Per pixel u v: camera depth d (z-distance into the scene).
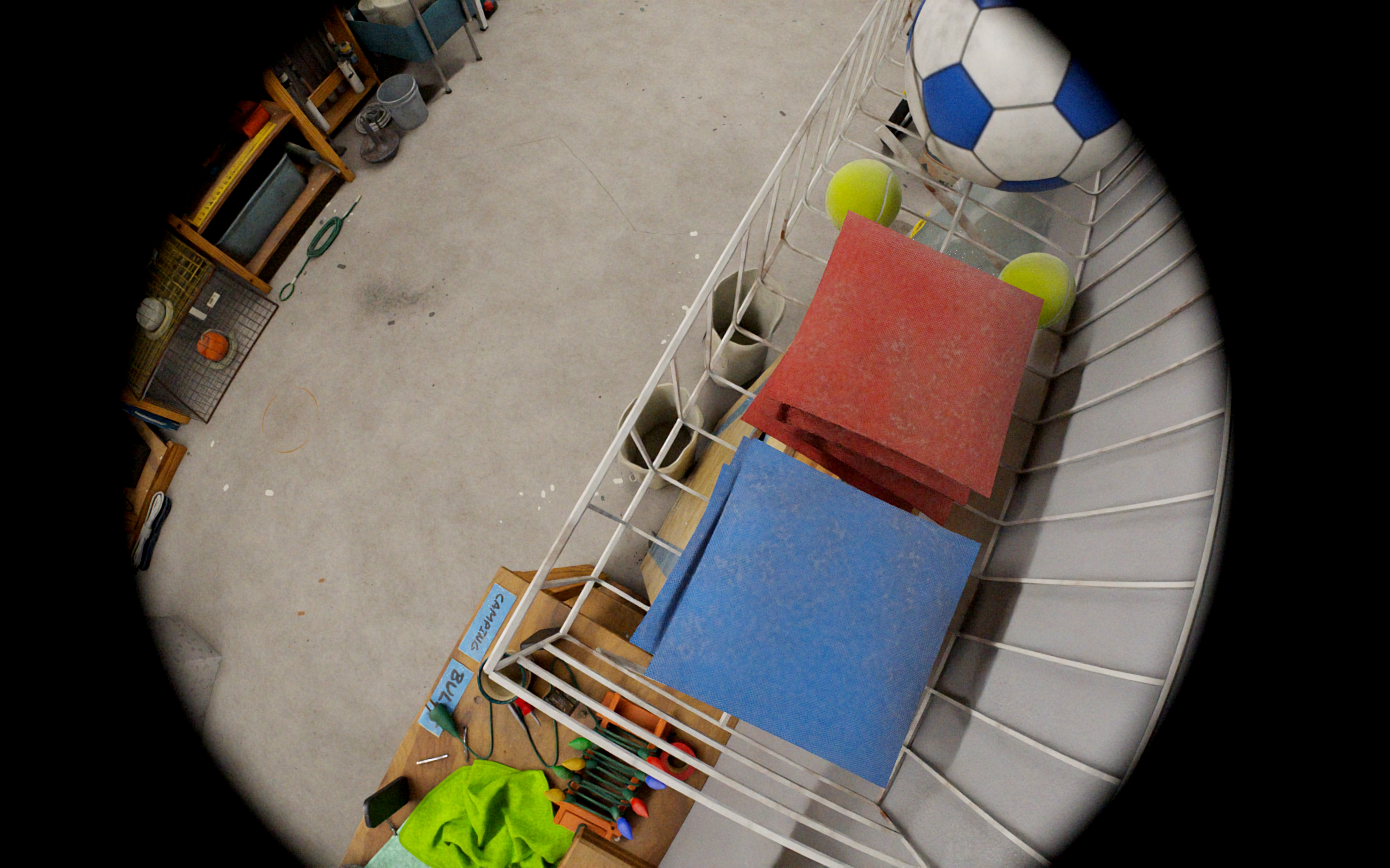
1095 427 0.324
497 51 2.290
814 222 2.021
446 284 1.993
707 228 2.023
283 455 1.849
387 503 1.800
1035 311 0.311
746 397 1.313
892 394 0.289
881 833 0.320
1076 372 0.378
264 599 1.727
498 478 1.813
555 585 0.276
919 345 0.293
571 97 2.200
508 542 1.762
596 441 1.836
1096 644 0.235
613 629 1.278
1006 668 0.297
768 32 2.279
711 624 0.263
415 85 2.041
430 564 1.749
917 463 0.315
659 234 2.021
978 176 0.390
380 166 2.145
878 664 0.255
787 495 0.278
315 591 1.732
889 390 0.289
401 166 2.140
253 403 1.901
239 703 1.638
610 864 0.277
